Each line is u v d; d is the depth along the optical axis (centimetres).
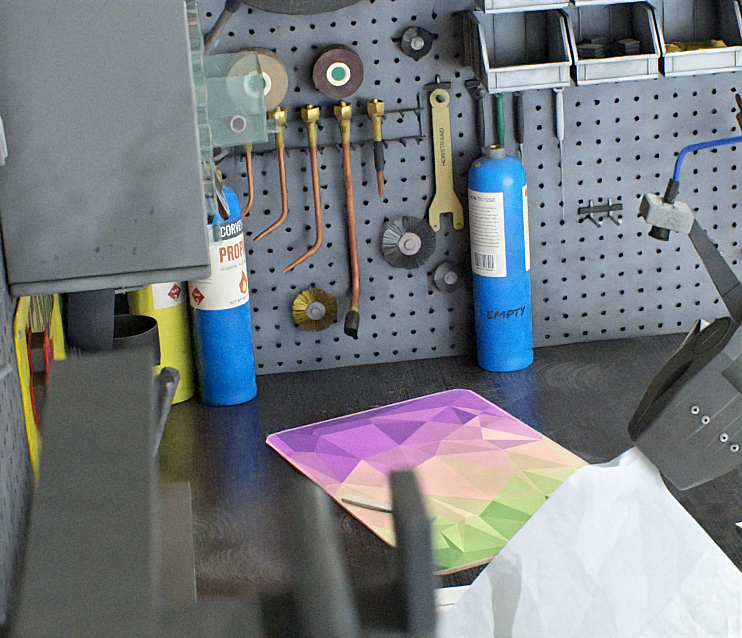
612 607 156.3
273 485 227.4
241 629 35.9
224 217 212.6
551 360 259.2
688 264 262.9
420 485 35.9
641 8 244.8
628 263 261.9
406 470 36.6
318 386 256.0
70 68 153.0
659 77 254.4
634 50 242.7
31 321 173.2
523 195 250.2
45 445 43.5
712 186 259.8
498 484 222.6
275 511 220.7
